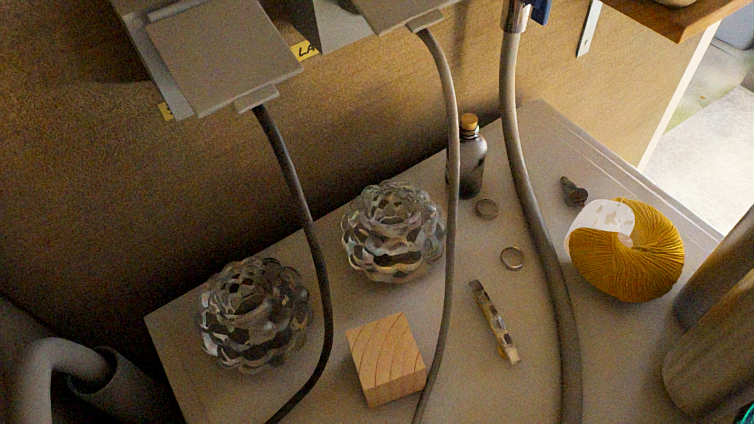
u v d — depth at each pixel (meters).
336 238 0.521
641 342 0.436
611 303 0.459
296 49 0.405
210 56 0.267
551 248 0.480
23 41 0.293
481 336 0.448
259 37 0.275
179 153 0.407
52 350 0.323
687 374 0.363
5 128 0.318
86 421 0.424
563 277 0.463
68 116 0.337
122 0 0.276
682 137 1.710
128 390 0.411
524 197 0.518
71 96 0.329
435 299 0.472
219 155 0.432
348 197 0.578
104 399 0.395
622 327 0.445
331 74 0.444
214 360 0.450
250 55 0.270
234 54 0.269
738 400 0.333
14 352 0.373
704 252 0.484
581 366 0.415
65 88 0.324
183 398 0.433
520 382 0.422
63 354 0.340
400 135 0.557
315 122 0.471
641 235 0.456
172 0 0.276
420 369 0.383
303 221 0.292
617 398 0.409
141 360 0.557
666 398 0.407
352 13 0.347
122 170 0.387
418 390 0.421
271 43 0.274
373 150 0.547
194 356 0.453
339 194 0.564
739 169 1.613
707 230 0.504
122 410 0.420
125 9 0.270
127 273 0.460
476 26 0.511
